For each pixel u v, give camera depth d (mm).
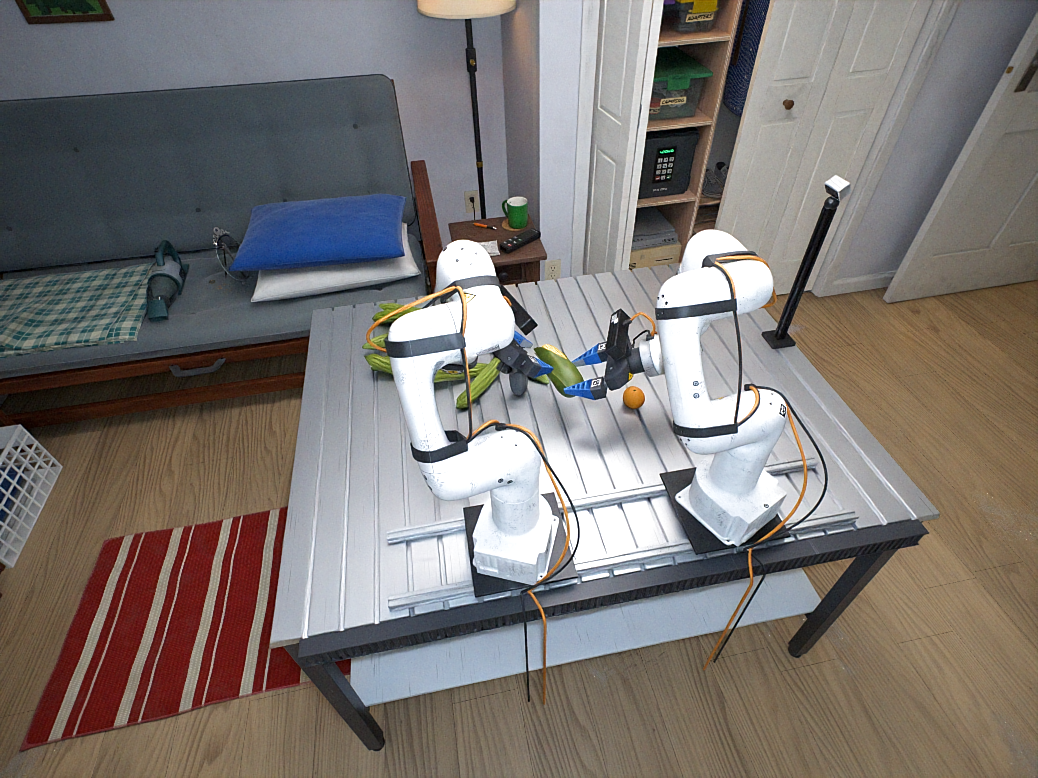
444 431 783
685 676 1546
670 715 1480
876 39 2015
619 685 1534
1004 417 2191
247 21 2170
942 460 2051
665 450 1173
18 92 2187
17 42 2087
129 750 1458
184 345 1969
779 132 2182
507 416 1269
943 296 2755
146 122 2098
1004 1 1982
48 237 2204
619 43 1715
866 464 1136
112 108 2062
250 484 2046
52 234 2202
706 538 995
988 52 2098
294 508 1093
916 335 2552
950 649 1586
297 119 2180
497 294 746
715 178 2927
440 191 2776
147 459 2142
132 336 1930
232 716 1505
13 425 1955
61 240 2214
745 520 934
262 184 2253
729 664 1566
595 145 2036
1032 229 2588
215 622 1681
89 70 2181
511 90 2338
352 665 1367
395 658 1375
